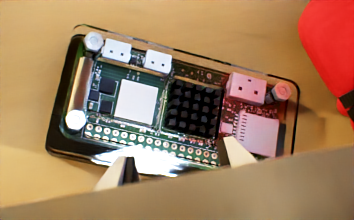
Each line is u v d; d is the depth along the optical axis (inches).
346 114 6.21
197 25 7.03
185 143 6.44
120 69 6.45
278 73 7.18
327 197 2.05
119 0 6.83
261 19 7.30
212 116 6.35
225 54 7.04
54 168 6.15
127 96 6.33
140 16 6.85
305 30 6.17
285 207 2.04
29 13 6.49
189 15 7.04
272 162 2.40
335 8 5.68
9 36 6.36
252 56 7.14
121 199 2.34
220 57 7.01
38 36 6.45
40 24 6.49
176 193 2.30
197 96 6.26
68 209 2.35
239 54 7.09
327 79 6.23
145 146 6.31
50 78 6.37
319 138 7.11
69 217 2.28
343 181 2.13
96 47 6.02
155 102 6.40
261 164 2.40
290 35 7.36
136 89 6.37
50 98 6.32
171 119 6.12
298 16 7.47
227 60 7.03
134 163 5.09
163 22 6.92
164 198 2.28
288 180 2.22
